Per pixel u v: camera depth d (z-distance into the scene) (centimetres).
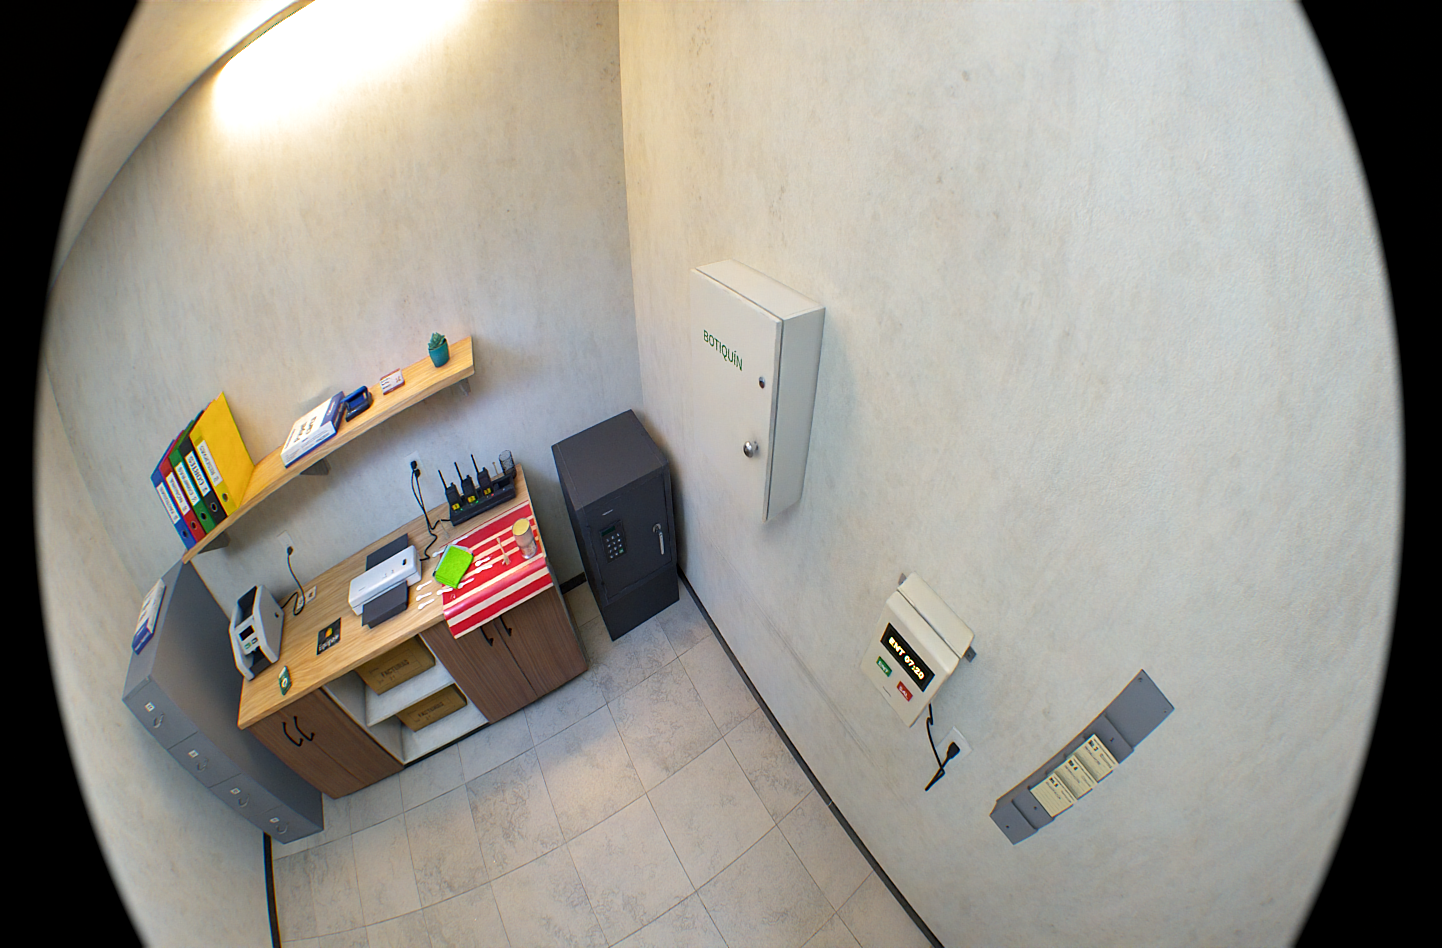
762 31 68.0
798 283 88.4
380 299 109.6
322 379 102.9
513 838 137.7
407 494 147.4
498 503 158.9
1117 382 35.6
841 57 56.4
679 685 197.8
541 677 172.8
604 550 175.7
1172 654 30.4
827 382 90.4
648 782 163.8
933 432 68.6
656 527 189.6
